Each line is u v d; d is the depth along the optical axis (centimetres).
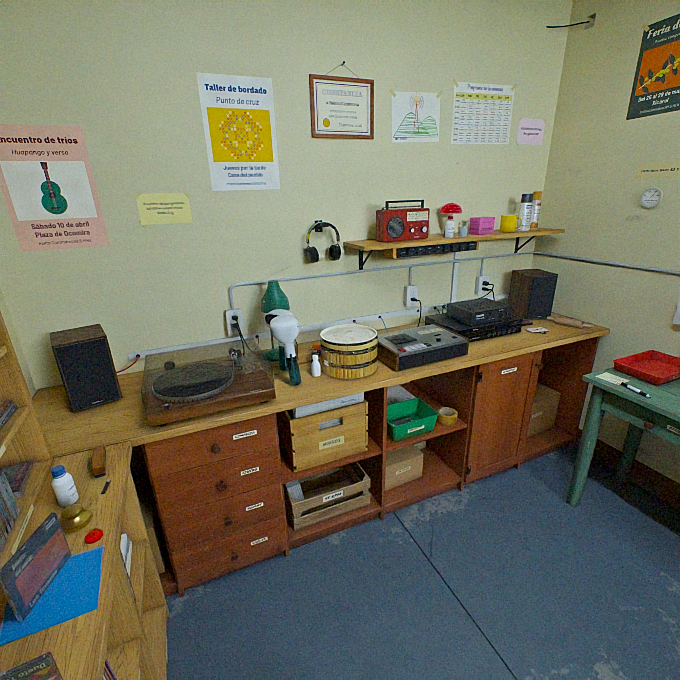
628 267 198.0
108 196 149.9
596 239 210.6
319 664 135.0
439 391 213.7
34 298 151.1
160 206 157.7
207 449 139.8
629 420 164.5
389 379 160.7
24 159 136.6
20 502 97.8
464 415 196.8
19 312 150.6
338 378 161.2
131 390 157.8
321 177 179.8
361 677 131.0
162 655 131.2
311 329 201.6
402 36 173.8
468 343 178.6
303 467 166.6
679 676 128.8
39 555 75.7
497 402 197.1
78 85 136.0
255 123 161.7
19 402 106.3
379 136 184.4
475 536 183.1
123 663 99.1
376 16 166.9
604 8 188.8
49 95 133.9
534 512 195.7
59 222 146.4
